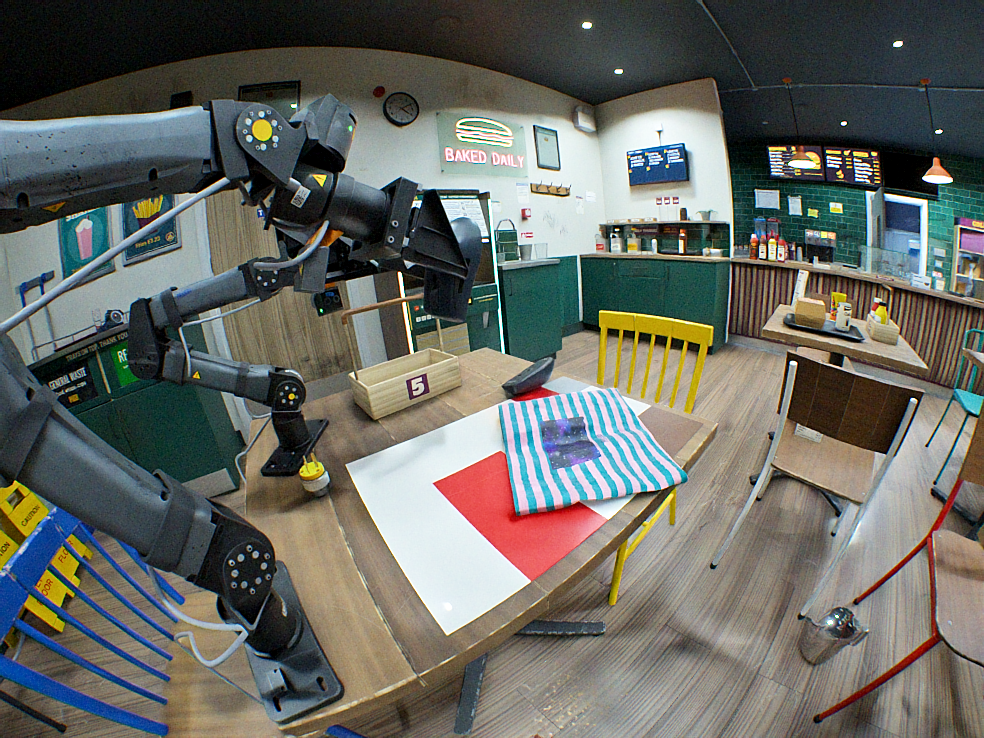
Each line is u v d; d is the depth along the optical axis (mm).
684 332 928
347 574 286
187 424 1222
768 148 3386
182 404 1194
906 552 484
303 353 2107
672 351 2993
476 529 349
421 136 2243
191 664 265
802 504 986
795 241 3698
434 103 2215
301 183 223
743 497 1148
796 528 889
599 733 449
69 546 179
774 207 3798
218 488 1361
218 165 145
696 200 2854
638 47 1872
